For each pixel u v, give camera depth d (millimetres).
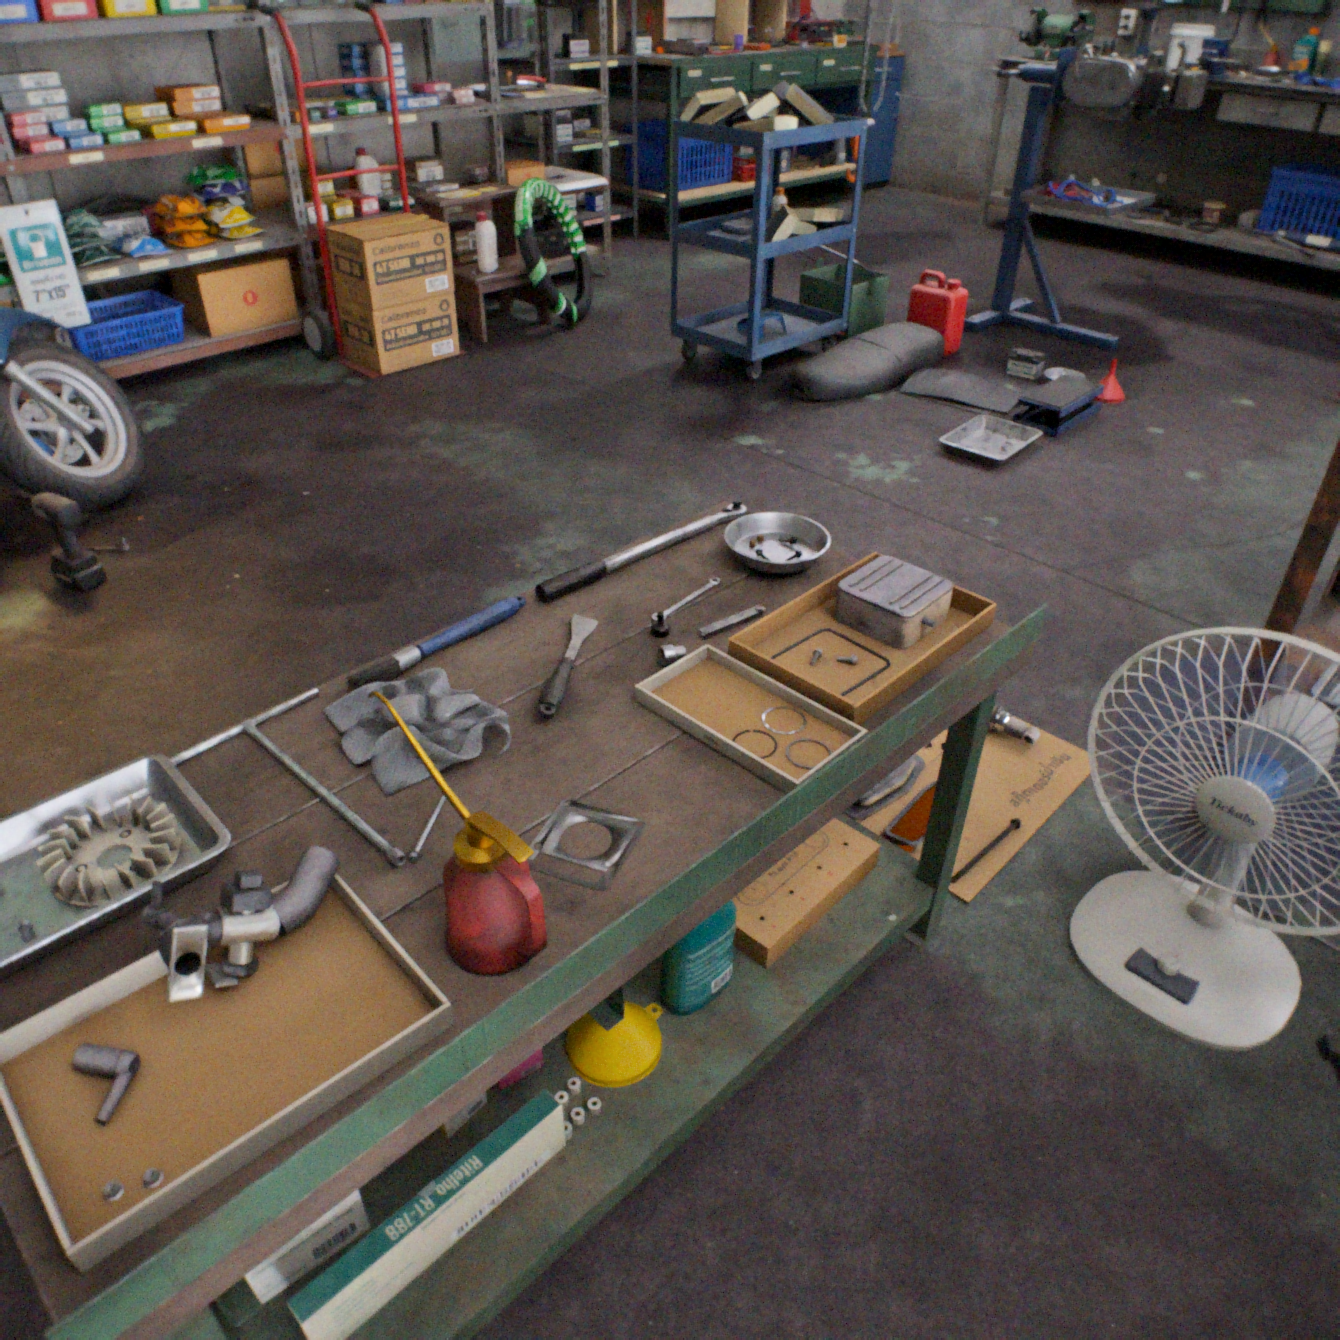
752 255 3343
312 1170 706
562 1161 1178
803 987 1381
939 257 5182
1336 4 4569
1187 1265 1193
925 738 1179
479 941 852
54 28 2905
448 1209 1059
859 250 5279
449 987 863
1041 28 5274
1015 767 1930
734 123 3303
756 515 1497
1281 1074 1402
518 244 4128
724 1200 1260
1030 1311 1153
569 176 4571
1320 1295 1161
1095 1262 1197
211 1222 653
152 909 837
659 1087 1257
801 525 1492
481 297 3895
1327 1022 1472
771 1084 1393
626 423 3316
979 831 1789
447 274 3664
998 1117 1353
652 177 5446
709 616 1345
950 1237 1223
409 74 4686
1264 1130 1334
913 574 1328
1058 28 5202
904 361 3593
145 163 4073
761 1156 1308
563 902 942
